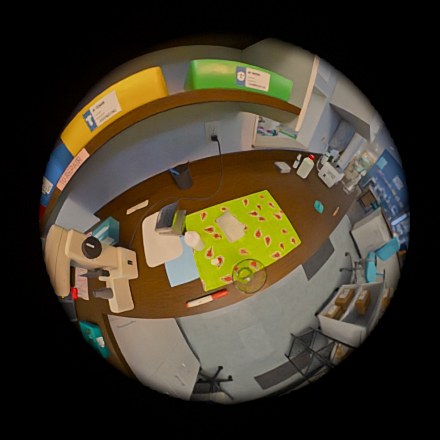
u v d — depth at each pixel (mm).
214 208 399
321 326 457
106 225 284
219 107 256
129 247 306
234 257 312
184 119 258
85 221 290
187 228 359
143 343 205
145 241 328
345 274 832
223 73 51
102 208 327
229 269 294
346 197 470
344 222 1326
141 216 386
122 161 259
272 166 550
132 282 246
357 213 1449
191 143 361
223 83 66
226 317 804
